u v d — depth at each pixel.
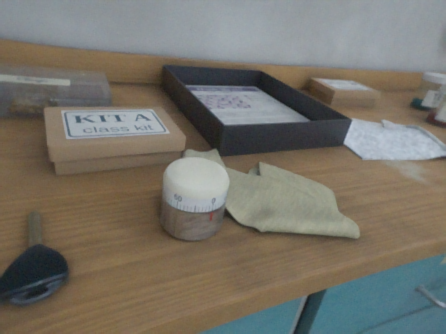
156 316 0.221
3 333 0.204
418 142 0.575
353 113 0.732
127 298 0.229
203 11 0.662
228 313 0.247
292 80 0.829
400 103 0.885
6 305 0.217
